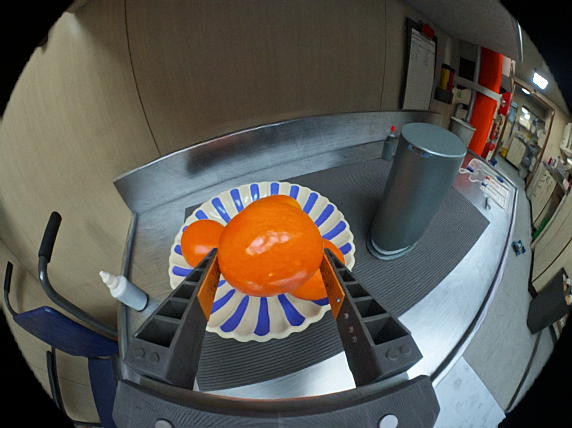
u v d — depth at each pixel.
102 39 0.091
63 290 0.294
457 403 0.083
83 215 0.261
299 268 0.091
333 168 0.390
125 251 0.242
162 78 0.214
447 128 0.712
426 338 0.141
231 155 0.355
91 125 0.182
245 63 0.263
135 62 0.166
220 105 0.300
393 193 0.164
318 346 0.157
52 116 0.103
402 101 0.451
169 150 0.307
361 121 0.435
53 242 0.138
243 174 0.397
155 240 0.275
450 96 0.454
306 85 0.340
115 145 0.237
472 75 0.388
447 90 0.453
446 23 0.205
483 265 0.184
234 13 0.183
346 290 0.079
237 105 0.314
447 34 0.285
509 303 0.552
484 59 0.234
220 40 0.214
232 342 0.163
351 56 0.319
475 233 0.229
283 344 0.161
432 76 0.418
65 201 0.212
